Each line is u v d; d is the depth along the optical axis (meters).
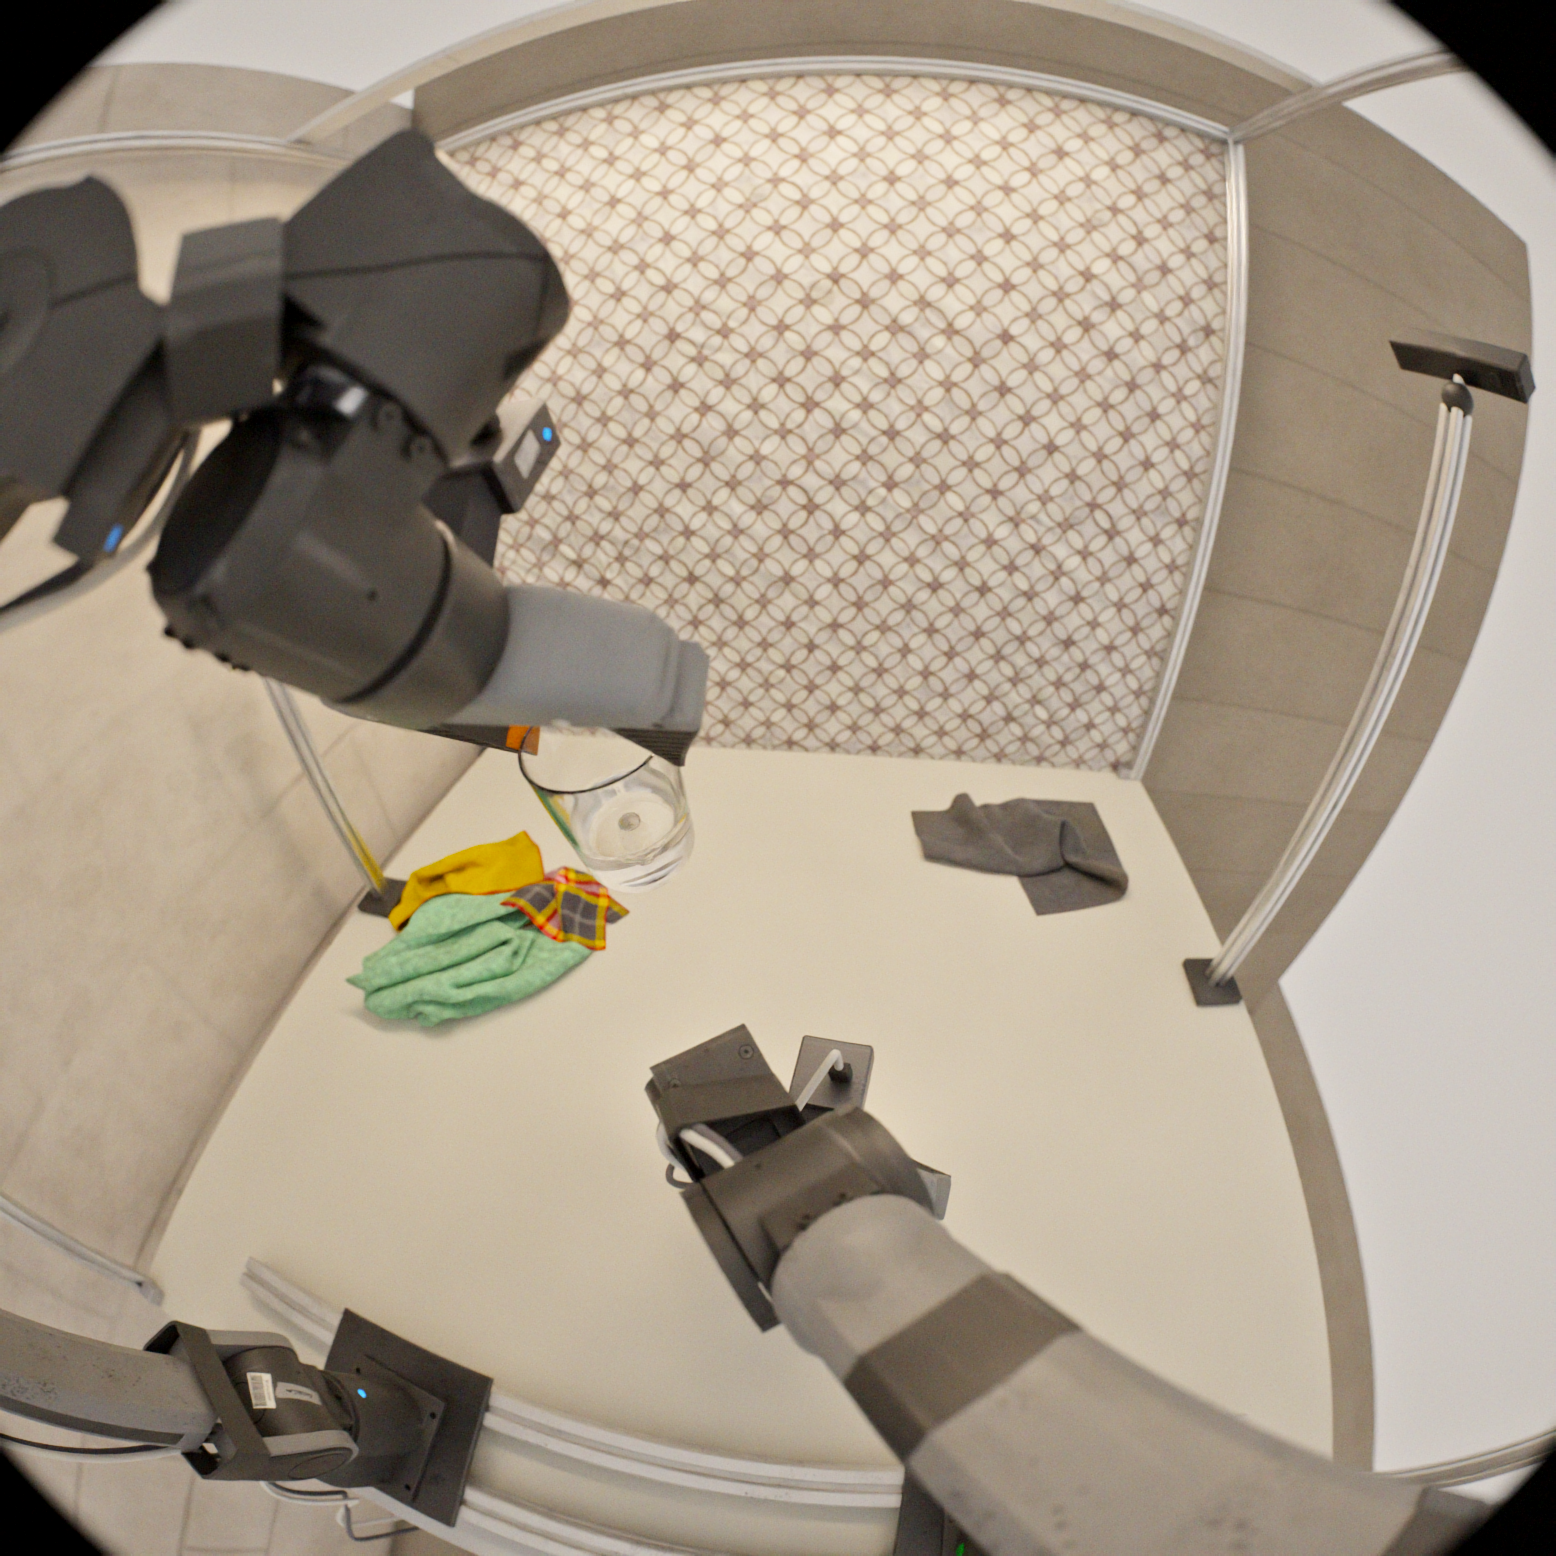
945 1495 0.057
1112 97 0.267
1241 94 0.217
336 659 0.108
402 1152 0.418
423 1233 0.362
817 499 0.677
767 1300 0.140
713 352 0.575
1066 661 0.757
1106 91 0.263
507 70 0.343
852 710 0.858
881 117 0.360
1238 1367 0.230
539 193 0.441
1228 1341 0.252
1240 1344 0.245
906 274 0.489
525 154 0.401
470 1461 0.199
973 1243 0.368
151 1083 0.358
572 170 0.422
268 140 0.188
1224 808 0.940
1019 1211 0.384
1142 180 0.344
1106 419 0.551
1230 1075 0.446
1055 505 0.631
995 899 0.659
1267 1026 1.284
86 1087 0.274
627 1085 0.491
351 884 0.708
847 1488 0.209
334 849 0.675
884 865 0.711
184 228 0.200
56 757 0.276
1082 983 0.557
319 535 0.086
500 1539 0.162
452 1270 0.341
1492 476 0.410
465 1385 0.245
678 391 0.609
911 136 0.373
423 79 0.217
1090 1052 0.493
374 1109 0.448
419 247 0.072
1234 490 0.617
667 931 0.638
